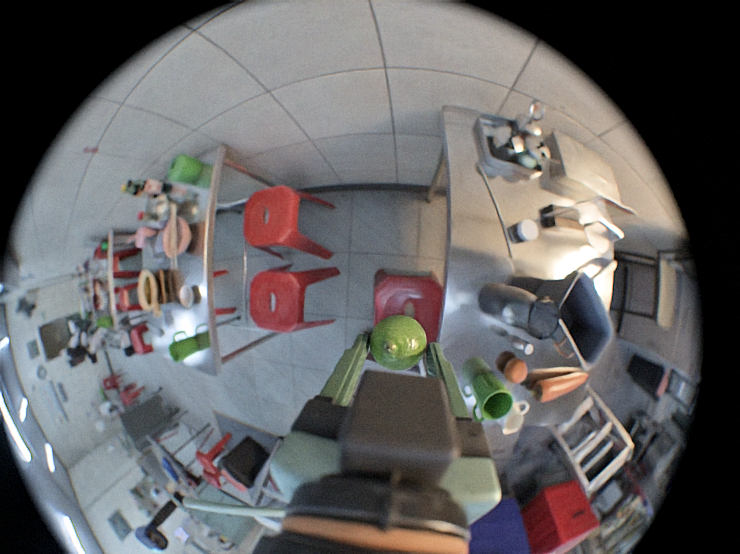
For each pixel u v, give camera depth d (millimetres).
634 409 683
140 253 1690
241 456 1696
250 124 381
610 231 186
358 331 1294
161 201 477
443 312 443
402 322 165
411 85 232
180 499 303
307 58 153
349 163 716
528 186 286
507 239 346
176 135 297
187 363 733
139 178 423
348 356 149
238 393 1758
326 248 1187
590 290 217
